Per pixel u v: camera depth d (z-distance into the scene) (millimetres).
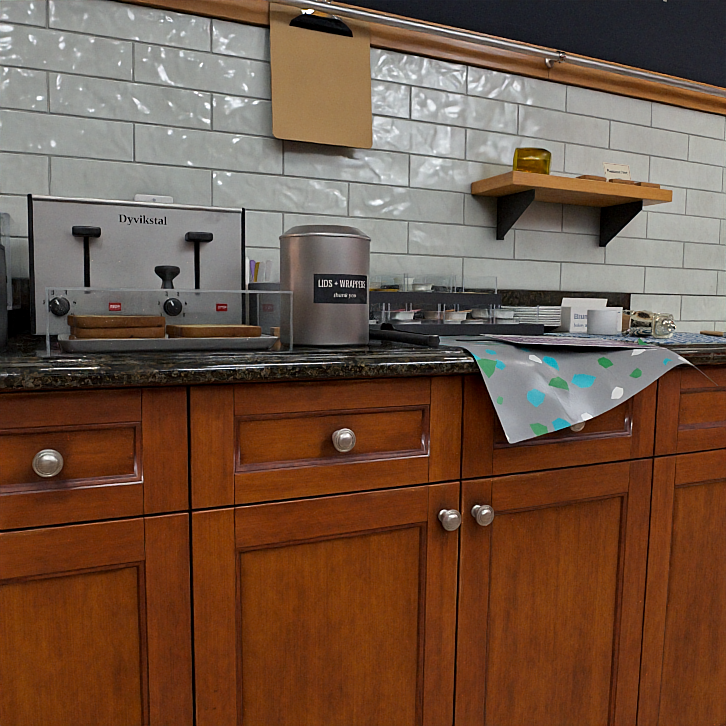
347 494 869
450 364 880
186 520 784
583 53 1724
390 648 925
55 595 737
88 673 759
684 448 1124
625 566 1091
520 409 879
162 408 761
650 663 1138
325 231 887
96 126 1257
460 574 954
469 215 1615
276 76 1358
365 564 897
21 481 713
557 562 1038
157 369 726
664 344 1078
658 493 1107
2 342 745
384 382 876
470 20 1577
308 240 889
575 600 1061
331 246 888
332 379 852
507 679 1018
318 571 869
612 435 1055
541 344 977
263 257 1415
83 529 737
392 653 928
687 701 1201
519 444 979
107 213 938
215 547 801
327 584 876
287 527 838
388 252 1535
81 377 694
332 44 1410
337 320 900
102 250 940
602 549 1076
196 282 1058
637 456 1079
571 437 1021
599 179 1596
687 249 1932
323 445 856
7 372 666
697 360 1075
